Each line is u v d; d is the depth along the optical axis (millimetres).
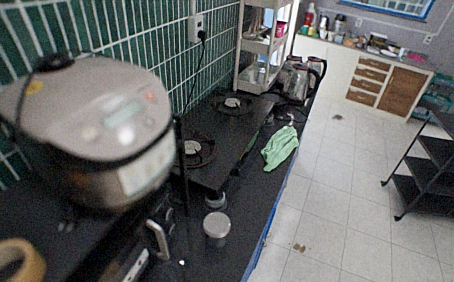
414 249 1812
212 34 1303
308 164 2517
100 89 430
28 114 359
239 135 1169
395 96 3175
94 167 376
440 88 3281
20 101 363
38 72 430
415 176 1864
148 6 809
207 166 1001
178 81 1162
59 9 541
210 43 1318
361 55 3078
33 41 514
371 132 3066
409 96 3087
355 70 3228
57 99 381
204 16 1165
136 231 605
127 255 592
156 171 482
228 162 1027
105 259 536
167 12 913
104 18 667
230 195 1064
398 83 3062
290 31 3309
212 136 1149
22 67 511
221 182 942
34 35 513
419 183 1803
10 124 379
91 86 425
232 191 1082
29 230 454
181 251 854
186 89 1256
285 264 1699
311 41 3263
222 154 1061
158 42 931
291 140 1328
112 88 444
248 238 914
